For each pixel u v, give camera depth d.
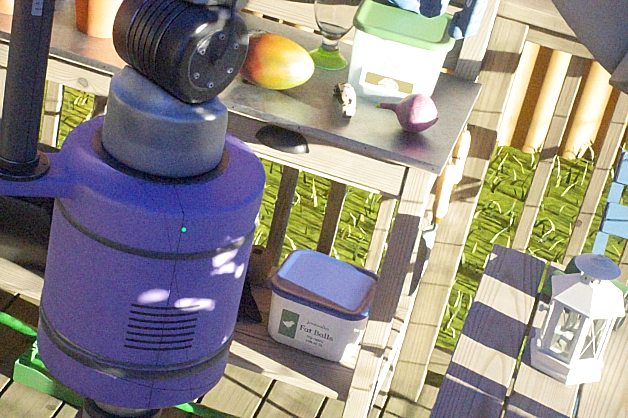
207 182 2.146
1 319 3.385
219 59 2.064
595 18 1.815
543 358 2.415
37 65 1.996
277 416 3.371
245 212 2.128
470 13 2.601
